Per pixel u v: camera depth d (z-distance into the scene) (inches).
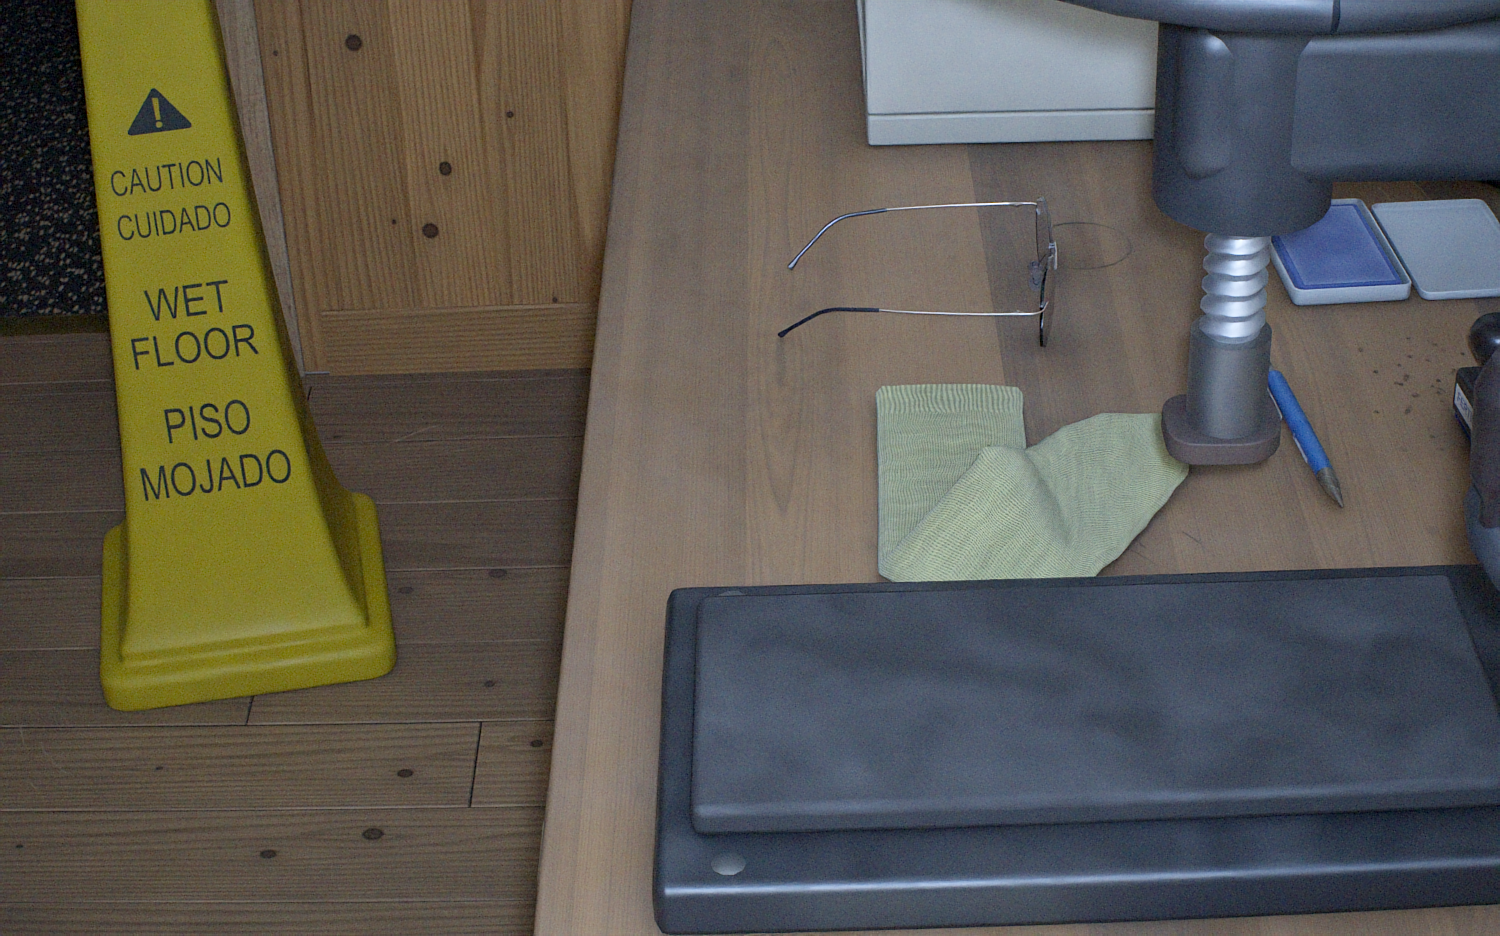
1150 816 40.04
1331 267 56.86
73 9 167.34
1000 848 39.87
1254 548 48.40
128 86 91.79
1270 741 40.82
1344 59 34.73
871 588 45.91
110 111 92.12
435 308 122.89
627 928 40.23
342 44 115.45
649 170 62.96
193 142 93.36
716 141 64.22
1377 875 39.21
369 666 103.48
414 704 102.58
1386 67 34.78
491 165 118.86
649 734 44.36
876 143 63.56
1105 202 60.70
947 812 40.00
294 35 115.19
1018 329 55.72
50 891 93.51
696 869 39.73
